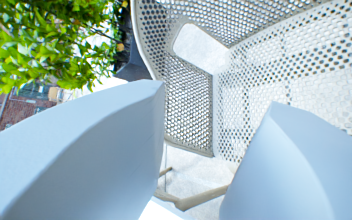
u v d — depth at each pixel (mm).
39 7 1037
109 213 51
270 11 411
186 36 1429
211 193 709
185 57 1388
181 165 1196
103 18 1299
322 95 667
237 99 484
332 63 339
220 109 522
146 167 71
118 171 51
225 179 915
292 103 377
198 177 1060
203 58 1220
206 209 973
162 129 93
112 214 53
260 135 51
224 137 492
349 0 339
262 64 445
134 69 1467
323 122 51
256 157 51
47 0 1065
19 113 7916
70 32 1126
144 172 71
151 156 72
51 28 996
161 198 575
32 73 976
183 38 1458
